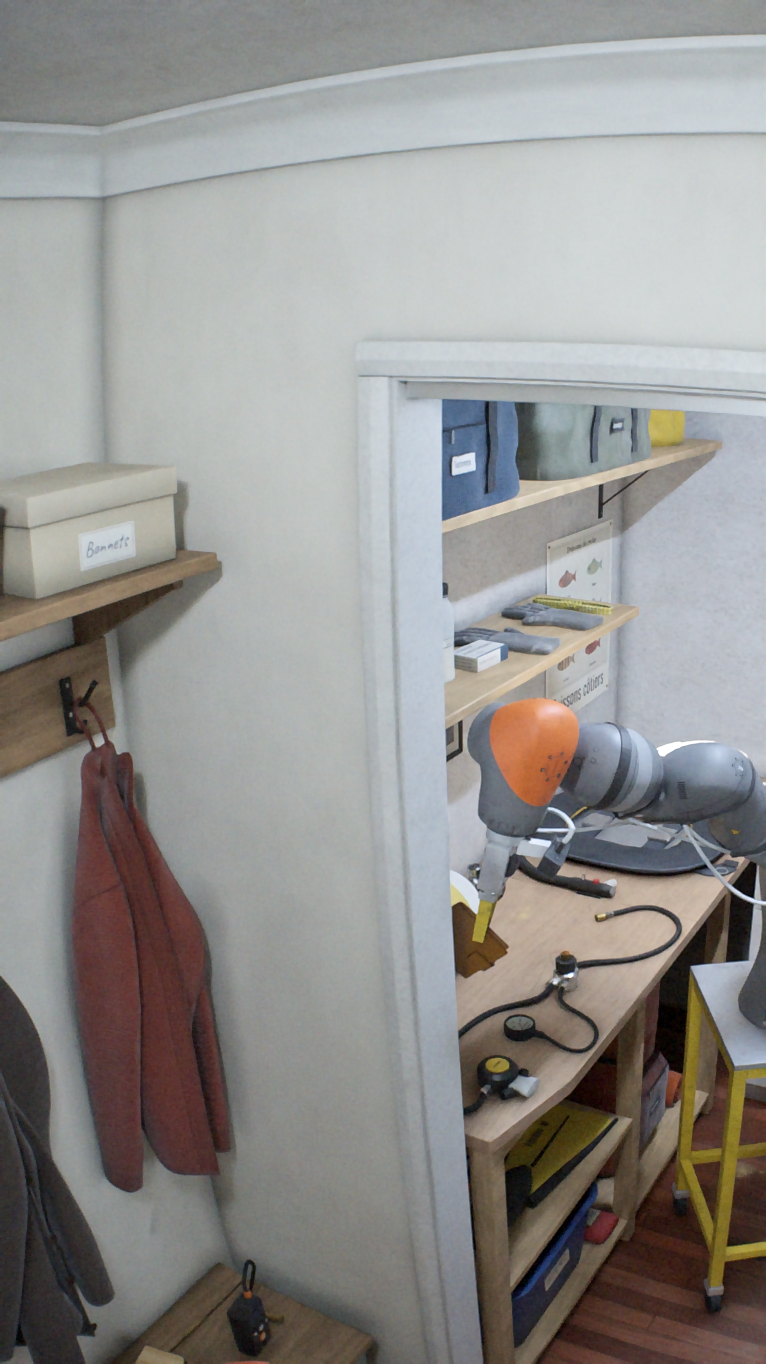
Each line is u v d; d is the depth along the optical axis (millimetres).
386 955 1575
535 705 1678
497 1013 2231
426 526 1429
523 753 1666
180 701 1609
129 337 1451
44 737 1494
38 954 1550
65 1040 1616
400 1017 1603
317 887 1608
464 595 2573
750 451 3109
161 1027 1634
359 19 886
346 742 1502
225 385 1409
